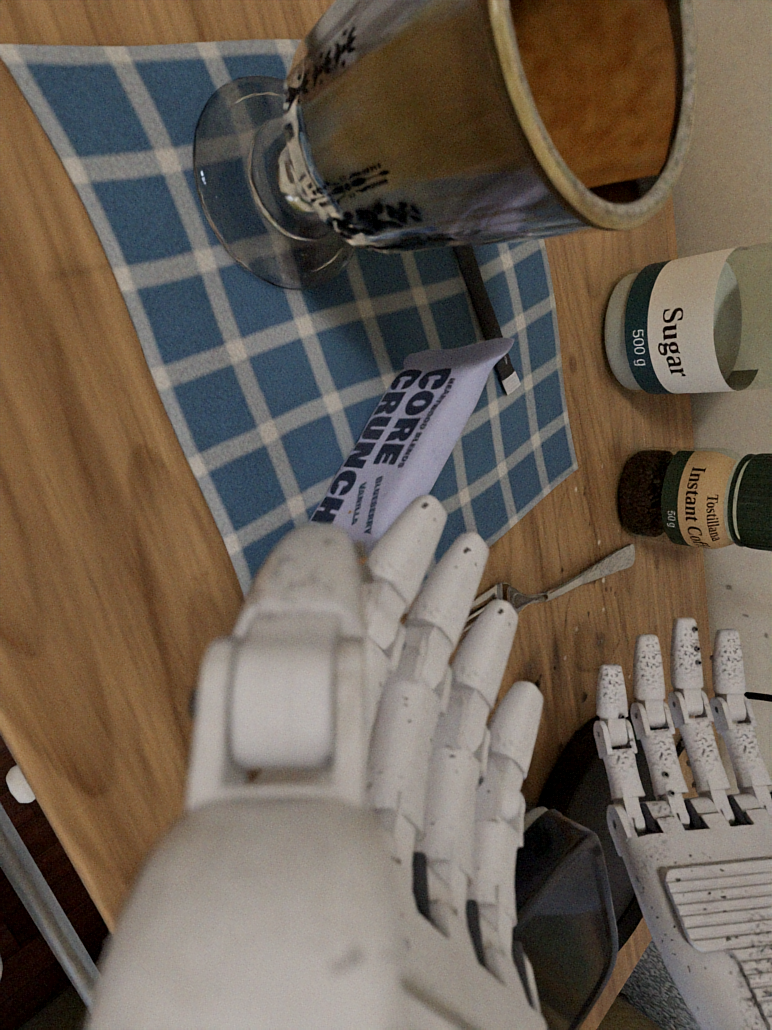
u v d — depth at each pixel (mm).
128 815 238
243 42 235
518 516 372
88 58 202
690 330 366
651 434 471
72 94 200
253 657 57
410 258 300
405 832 118
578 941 237
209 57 227
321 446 277
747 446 512
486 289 336
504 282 345
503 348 257
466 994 99
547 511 395
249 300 248
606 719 296
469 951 110
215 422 243
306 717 55
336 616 66
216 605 254
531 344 365
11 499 203
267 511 262
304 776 103
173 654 244
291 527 271
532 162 138
